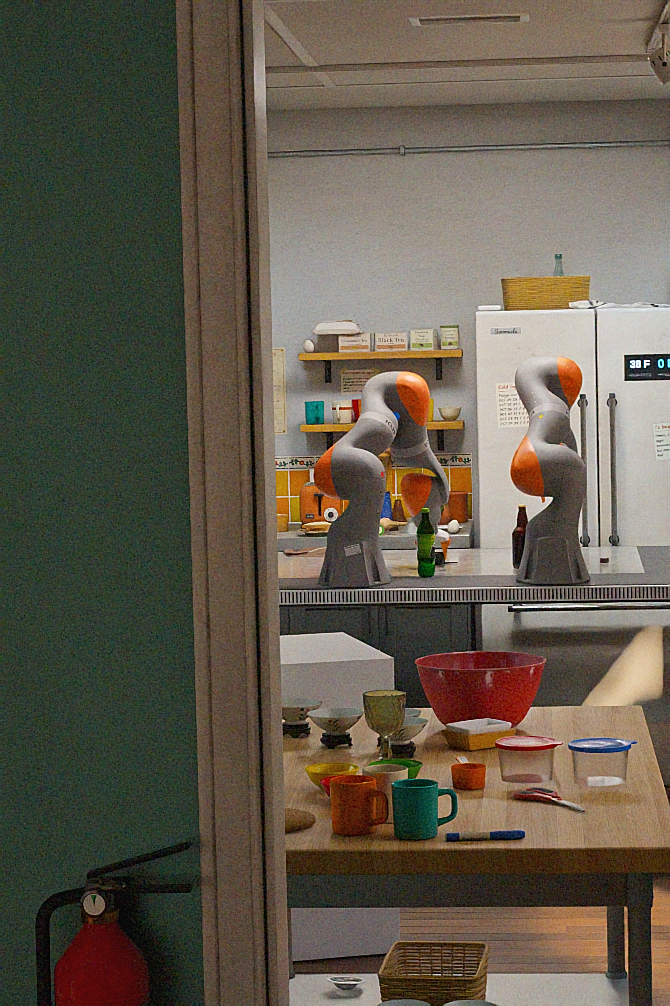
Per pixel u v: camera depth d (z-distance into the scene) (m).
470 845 4.135
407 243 10.019
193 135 2.725
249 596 2.758
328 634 7.236
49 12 2.742
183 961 2.812
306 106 9.867
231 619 2.764
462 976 5.424
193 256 2.734
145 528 2.777
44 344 2.771
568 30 7.463
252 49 2.726
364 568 7.906
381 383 8.250
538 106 9.935
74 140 2.750
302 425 9.885
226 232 2.731
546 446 7.929
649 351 9.216
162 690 2.790
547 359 8.202
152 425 2.768
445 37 7.569
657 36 7.495
